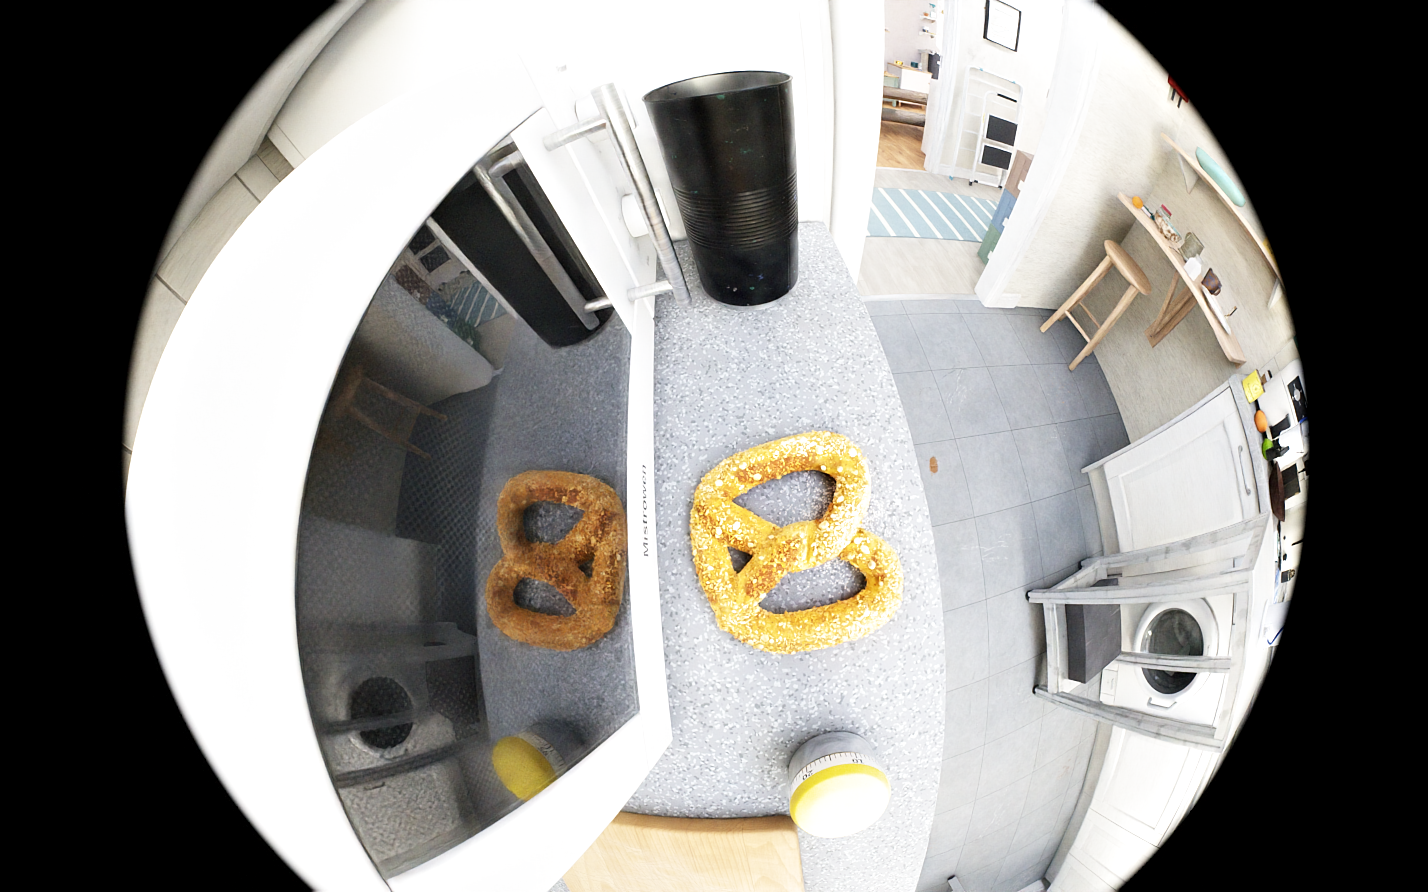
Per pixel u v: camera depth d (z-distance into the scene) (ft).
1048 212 2.164
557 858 0.166
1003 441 3.428
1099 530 2.673
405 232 0.168
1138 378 2.443
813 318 0.945
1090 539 2.689
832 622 0.619
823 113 0.680
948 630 2.907
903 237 4.797
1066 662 1.968
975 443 3.507
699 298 1.045
